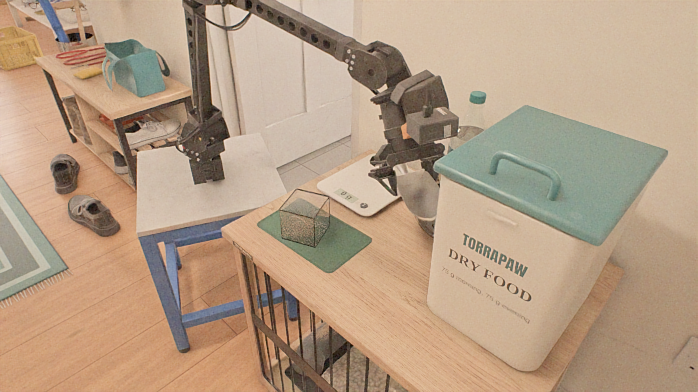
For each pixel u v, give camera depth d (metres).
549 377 0.667
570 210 0.517
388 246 0.898
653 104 0.725
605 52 0.742
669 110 0.713
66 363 1.316
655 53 0.694
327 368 1.252
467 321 0.703
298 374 1.235
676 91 0.696
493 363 0.685
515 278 0.592
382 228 0.943
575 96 0.805
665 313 0.857
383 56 0.735
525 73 0.852
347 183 1.047
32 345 1.365
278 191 1.203
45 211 1.900
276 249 0.886
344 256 0.871
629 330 0.925
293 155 2.239
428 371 0.673
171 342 1.380
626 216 0.601
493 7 0.842
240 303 1.337
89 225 1.793
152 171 1.274
